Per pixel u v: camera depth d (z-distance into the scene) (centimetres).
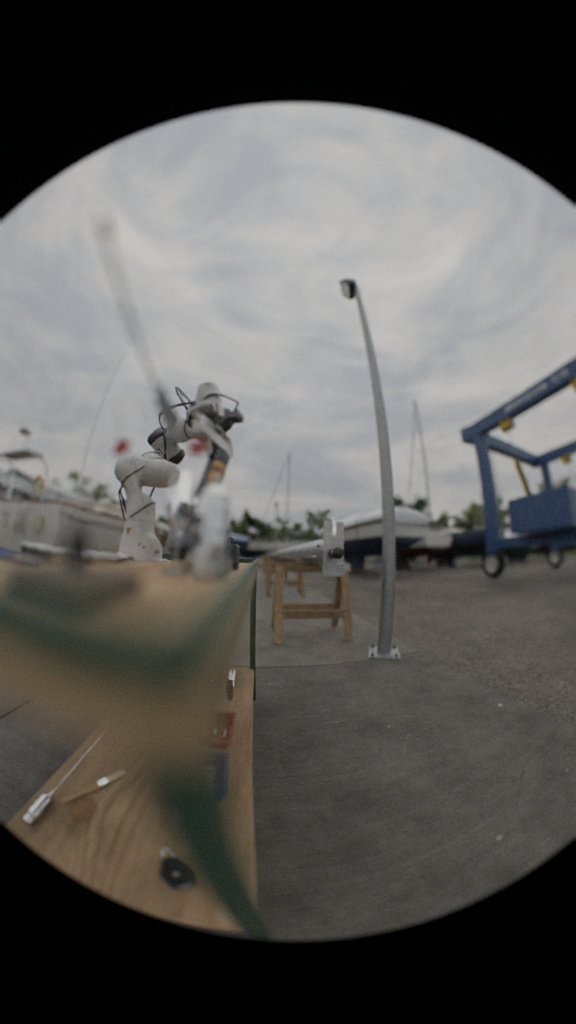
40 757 27.2
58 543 360.3
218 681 7.7
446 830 23.0
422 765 57.3
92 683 5.1
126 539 70.5
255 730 88.9
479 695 97.1
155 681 5.4
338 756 71.2
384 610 192.2
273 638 235.2
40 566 13.0
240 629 18.5
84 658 5.1
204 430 60.3
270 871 17.4
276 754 72.7
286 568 253.8
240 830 24.1
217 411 67.8
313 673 157.1
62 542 370.6
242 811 30.3
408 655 179.6
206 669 6.0
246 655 185.4
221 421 69.1
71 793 16.3
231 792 36.5
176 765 5.2
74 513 401.9
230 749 54.8
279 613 231.1
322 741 82.1
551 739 38.6
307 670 162.2
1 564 17.2
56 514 356.7
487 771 41.4
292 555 369.8
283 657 186.4
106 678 5.1
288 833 32.4
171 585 28.9
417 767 56.9
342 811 41.2
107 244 7.5
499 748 50.7
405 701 110.1
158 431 97.7
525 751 41.2
